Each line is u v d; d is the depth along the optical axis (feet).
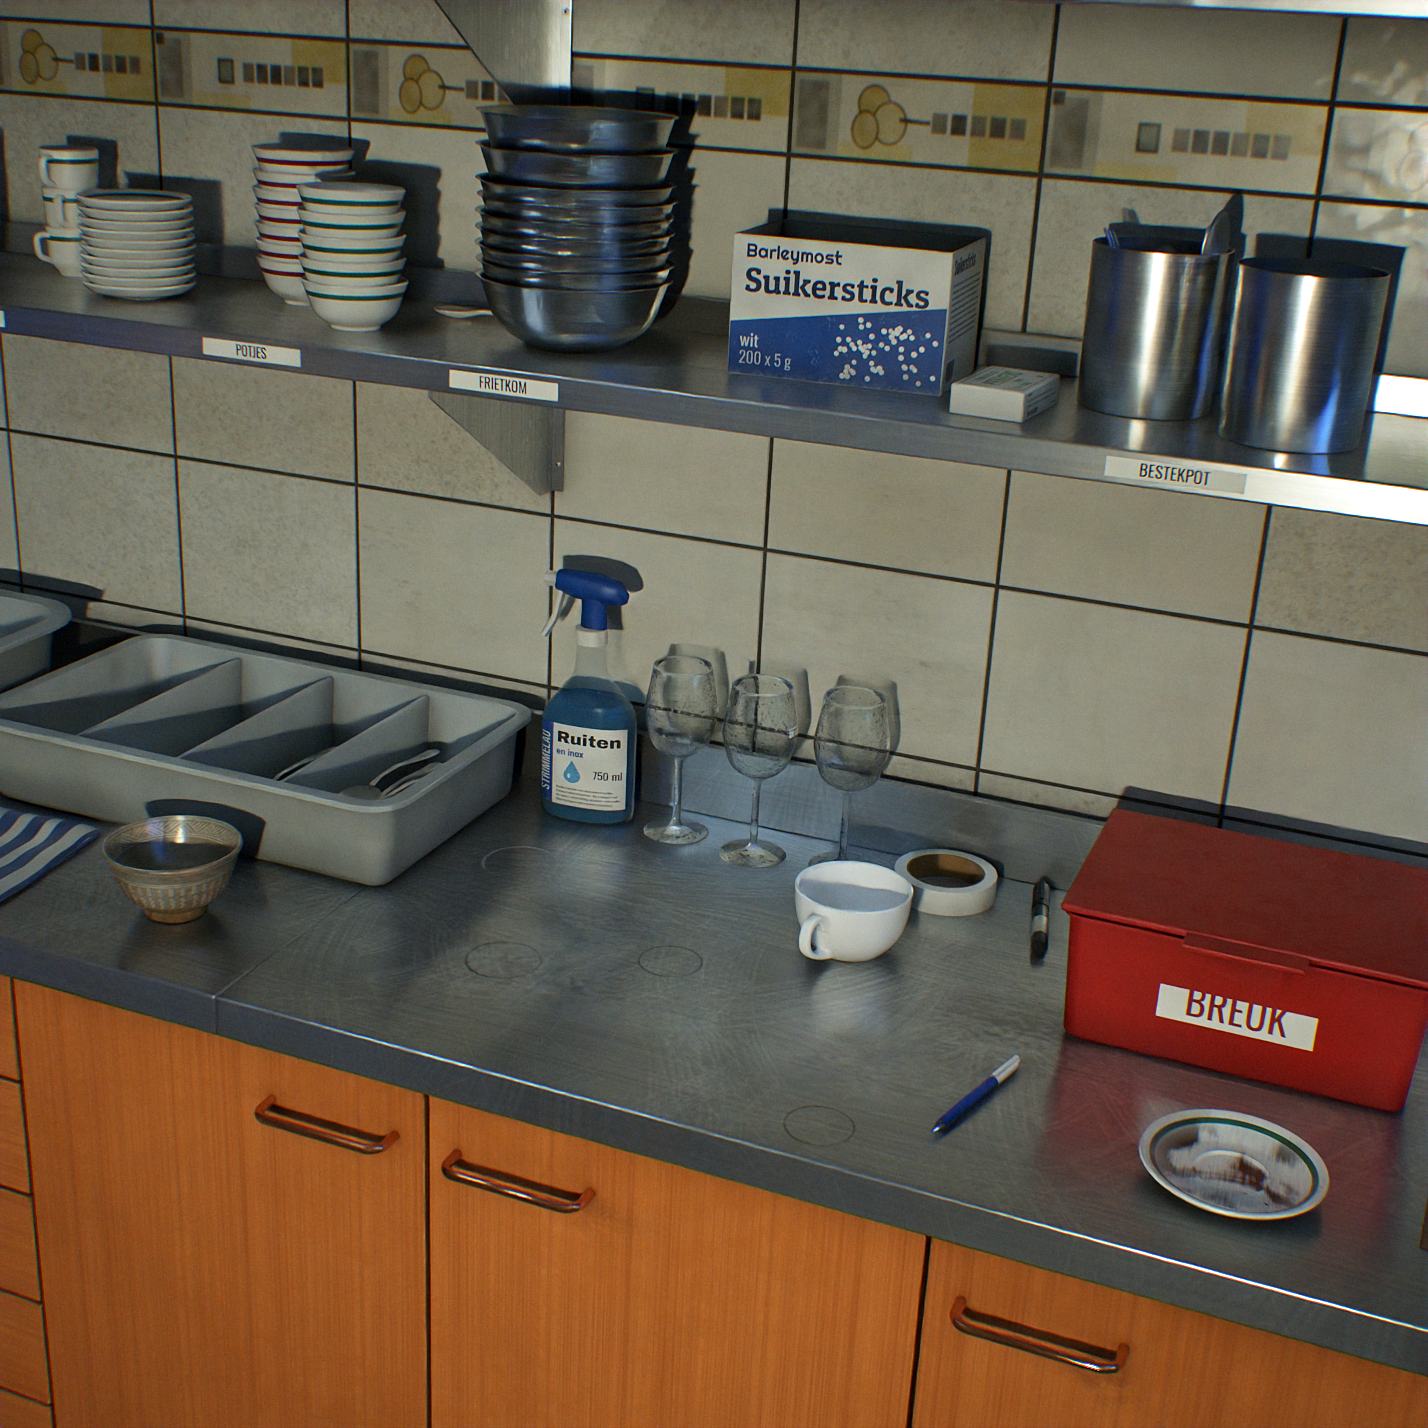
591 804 6.618
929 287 5.361
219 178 6.858
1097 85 5.600
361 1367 5.770
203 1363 6.044
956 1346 4.892
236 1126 5.652
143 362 7.243
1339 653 5.845
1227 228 5.181
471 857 6.362
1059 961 5.865
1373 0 4.369
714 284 6.254
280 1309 5.828
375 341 5.857
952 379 5.574
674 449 6.498
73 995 5.745
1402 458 4.972
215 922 5.841
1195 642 6.008
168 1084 5.707
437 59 6.382
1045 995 5.658
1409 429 5.337
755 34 5.942
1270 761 6.035
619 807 6.623
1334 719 5.915
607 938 5.865
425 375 5.648
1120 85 5.572
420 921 5.912
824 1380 5.094
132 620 7.664
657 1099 5.026
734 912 6.073
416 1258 5.536
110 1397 6.278
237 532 7.324
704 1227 5.088
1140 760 6.202
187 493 7.358
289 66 6.607
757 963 5.760
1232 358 5.014
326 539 7.174
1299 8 4.434
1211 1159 4.851
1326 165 5.426
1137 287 5.162
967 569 6.227
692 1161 4.943
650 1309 5.252
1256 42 5.395
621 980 5.621
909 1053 5.308
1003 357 5.919
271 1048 5.397
